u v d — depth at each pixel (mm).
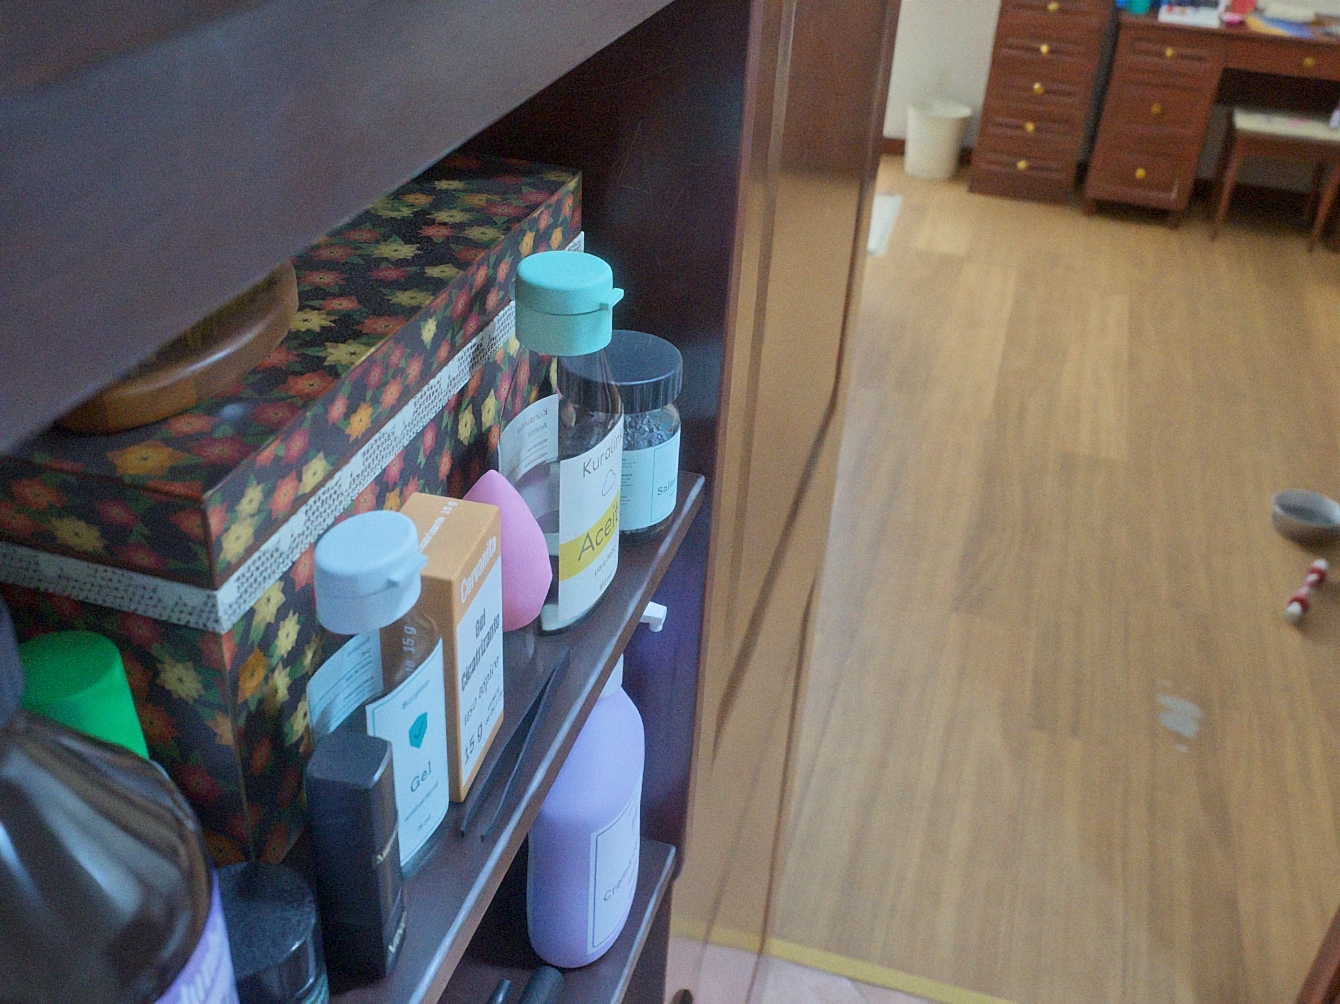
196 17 177
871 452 3632
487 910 717
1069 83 5167
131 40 165
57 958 236
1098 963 2215
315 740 389
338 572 350
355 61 239
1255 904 2341
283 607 389
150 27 168
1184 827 2491
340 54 234
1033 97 5227
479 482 456
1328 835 2493
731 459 812
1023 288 4672
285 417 365
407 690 378
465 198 518
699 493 627
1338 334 4472
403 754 386
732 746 1090
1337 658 2956
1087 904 2322
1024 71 5190
